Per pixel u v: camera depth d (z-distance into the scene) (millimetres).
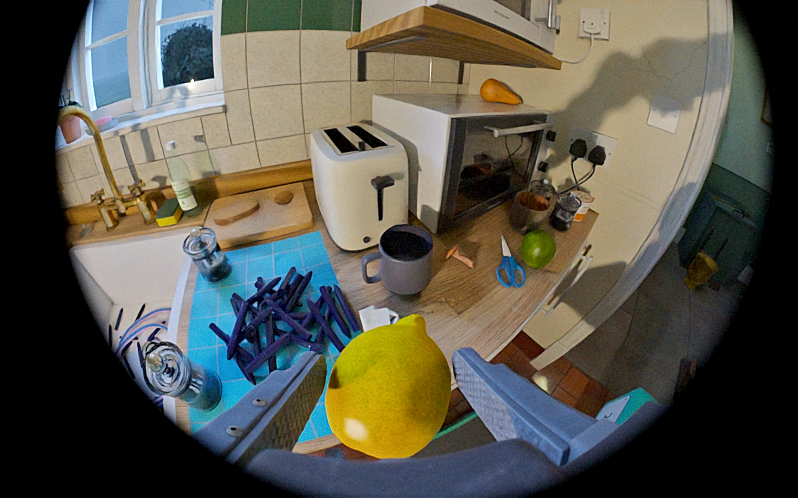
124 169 262
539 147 533
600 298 471
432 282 322
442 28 278
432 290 306
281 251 343
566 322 576
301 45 493
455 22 285
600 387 431
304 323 208
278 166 553
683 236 1107
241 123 471
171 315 149
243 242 335
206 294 209
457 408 525
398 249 349
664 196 322
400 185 368
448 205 380
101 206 171
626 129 406
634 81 361
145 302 229
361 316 233
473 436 308
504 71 720
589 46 444
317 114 591
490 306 274
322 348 180
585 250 536
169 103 411
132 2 189
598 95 459
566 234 424
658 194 338
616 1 331
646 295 834
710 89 178
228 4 336
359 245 358
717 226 630
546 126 419
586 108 499
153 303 245
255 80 457
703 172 219
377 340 93
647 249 350
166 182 365
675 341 403
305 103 560
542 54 449
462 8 297
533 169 558
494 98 539
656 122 326
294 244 367
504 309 267
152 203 326
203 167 433
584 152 481
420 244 334
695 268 678
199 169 427
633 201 403
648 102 340
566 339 554
